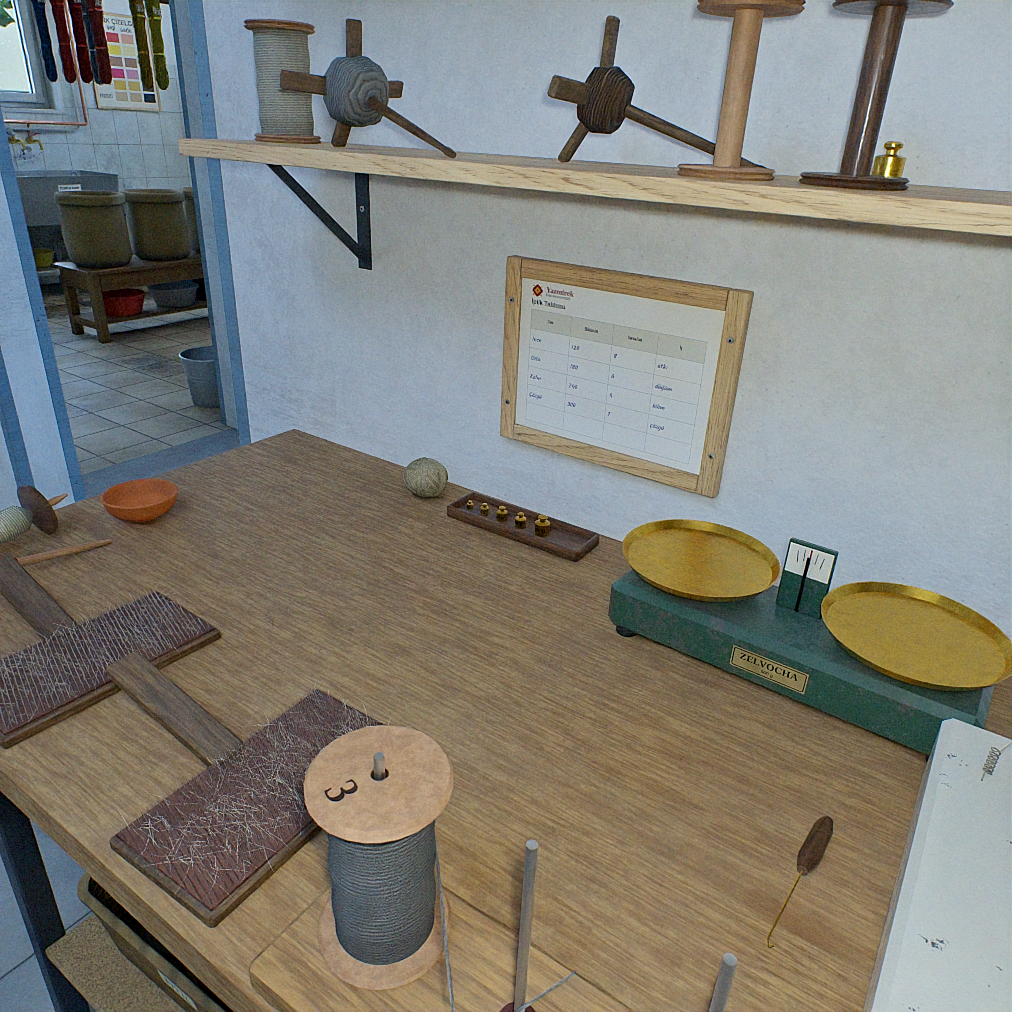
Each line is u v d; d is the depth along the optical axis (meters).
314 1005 0.432
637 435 0.914
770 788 0.624
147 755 0.626
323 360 1.201
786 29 0.699
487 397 1.040
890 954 0.428
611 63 0.691
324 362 1.201
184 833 0.544
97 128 6.031
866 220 0.523
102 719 0.660
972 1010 0.398
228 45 1.092
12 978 1.249
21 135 5.623
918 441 0.752
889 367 0.744
